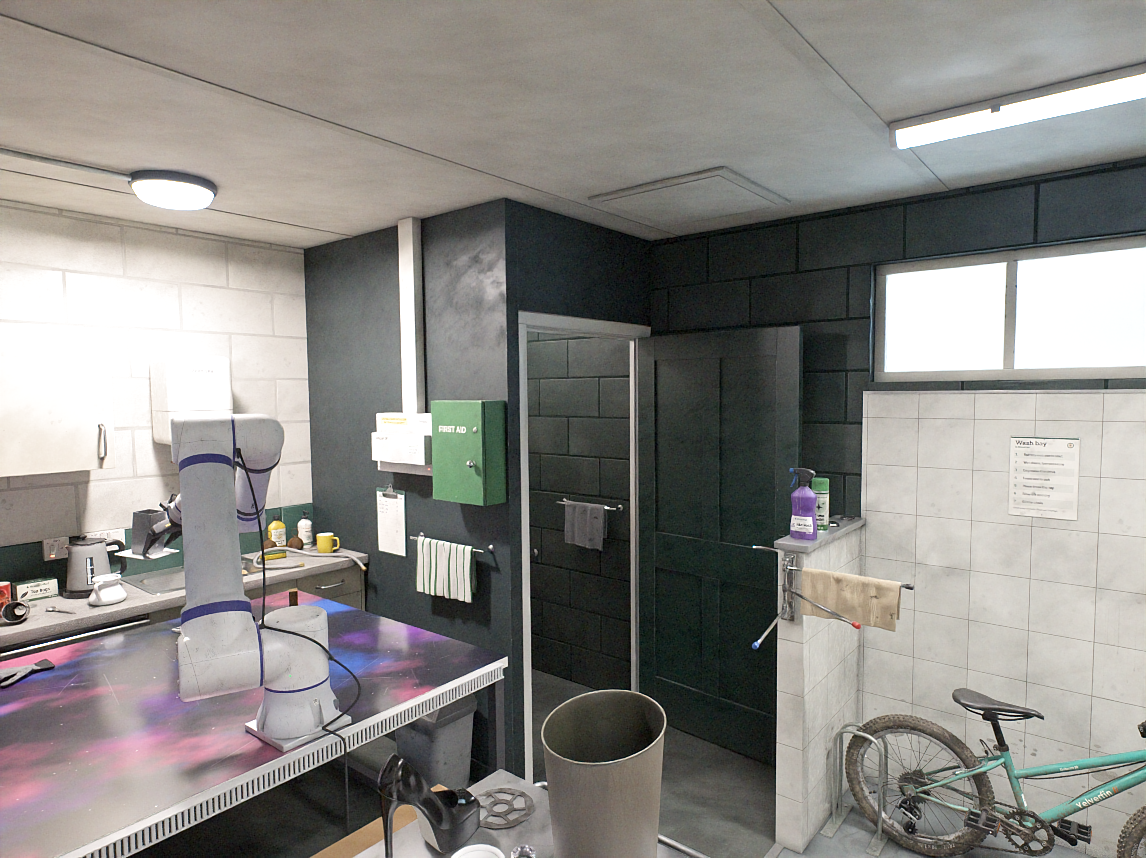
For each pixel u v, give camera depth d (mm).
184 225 3171
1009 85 1780
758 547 3073
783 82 1750
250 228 3240
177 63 1620
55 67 1634
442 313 3033
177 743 1720
